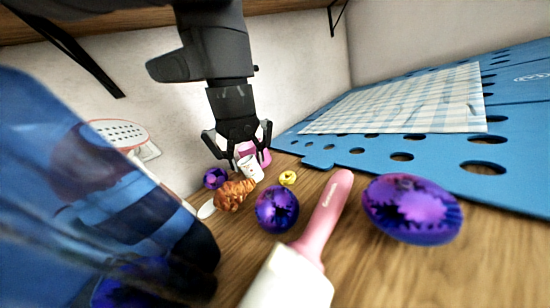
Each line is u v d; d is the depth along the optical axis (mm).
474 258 86
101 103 254
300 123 516
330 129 341
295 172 252
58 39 211
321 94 613
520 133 137
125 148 163
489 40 386
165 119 313
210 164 391
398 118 255
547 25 323
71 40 220
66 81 228
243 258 147
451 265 87
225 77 152
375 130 250
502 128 150
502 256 82
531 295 69
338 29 593
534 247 80
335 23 575
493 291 74
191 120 343
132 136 181
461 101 221
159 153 314
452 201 82
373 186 109
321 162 229
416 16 457
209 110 362
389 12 497
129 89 271
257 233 168
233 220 207
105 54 246
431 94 285
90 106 248
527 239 84
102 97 254
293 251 89
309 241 105
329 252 120
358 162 196
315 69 560
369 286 93
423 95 297
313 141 323
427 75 401
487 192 106
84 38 230
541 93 171
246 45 156
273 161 334
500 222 95
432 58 481
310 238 108
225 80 163
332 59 609
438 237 79
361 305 88
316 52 545
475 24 388
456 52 437
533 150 119
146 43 272
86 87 241
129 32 257
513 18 347
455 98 236
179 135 335
